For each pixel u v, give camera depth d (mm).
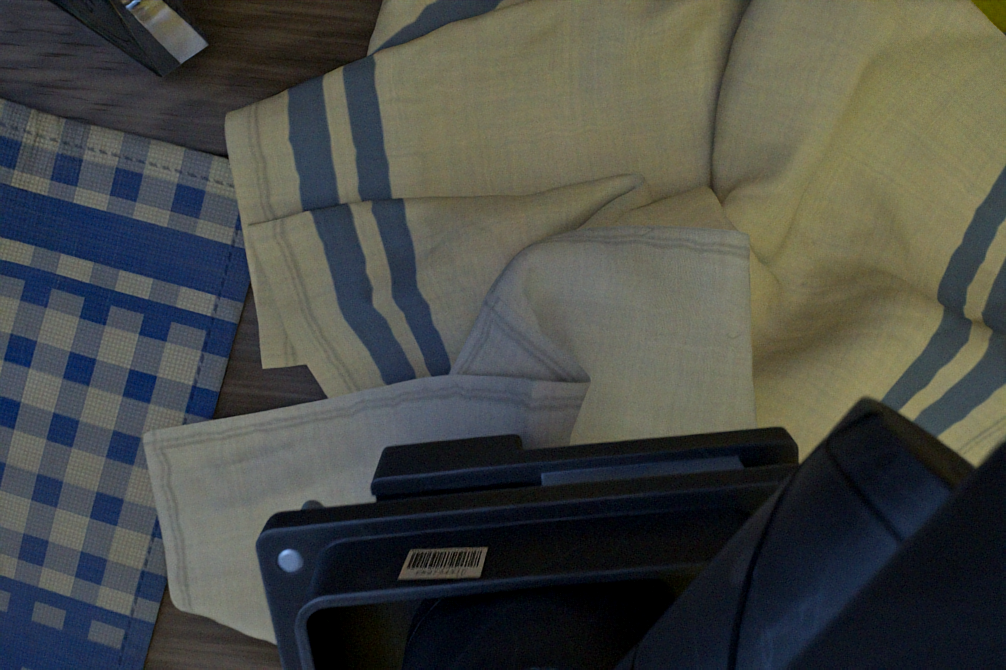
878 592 60
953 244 319
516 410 244
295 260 308
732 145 304
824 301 309
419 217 302
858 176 319
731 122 303
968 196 319
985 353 287
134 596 320
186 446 316
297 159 305
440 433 279
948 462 80
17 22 309
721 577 82
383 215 304
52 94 311
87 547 319
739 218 293
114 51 311
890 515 67
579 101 315
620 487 162
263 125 303
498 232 286
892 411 90
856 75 282
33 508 317
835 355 281
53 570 319
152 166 311
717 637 76
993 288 318
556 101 314
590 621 137
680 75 311
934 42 287
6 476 317
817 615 68
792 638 69
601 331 267
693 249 272
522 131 315
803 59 285
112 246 313
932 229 319
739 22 314
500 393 254
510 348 261
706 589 83
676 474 164
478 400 262
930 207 319
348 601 145
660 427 268
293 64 313
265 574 165
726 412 268
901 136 316
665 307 268
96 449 317
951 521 58
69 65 311
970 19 280
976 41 287
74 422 316
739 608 75
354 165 306
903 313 284
